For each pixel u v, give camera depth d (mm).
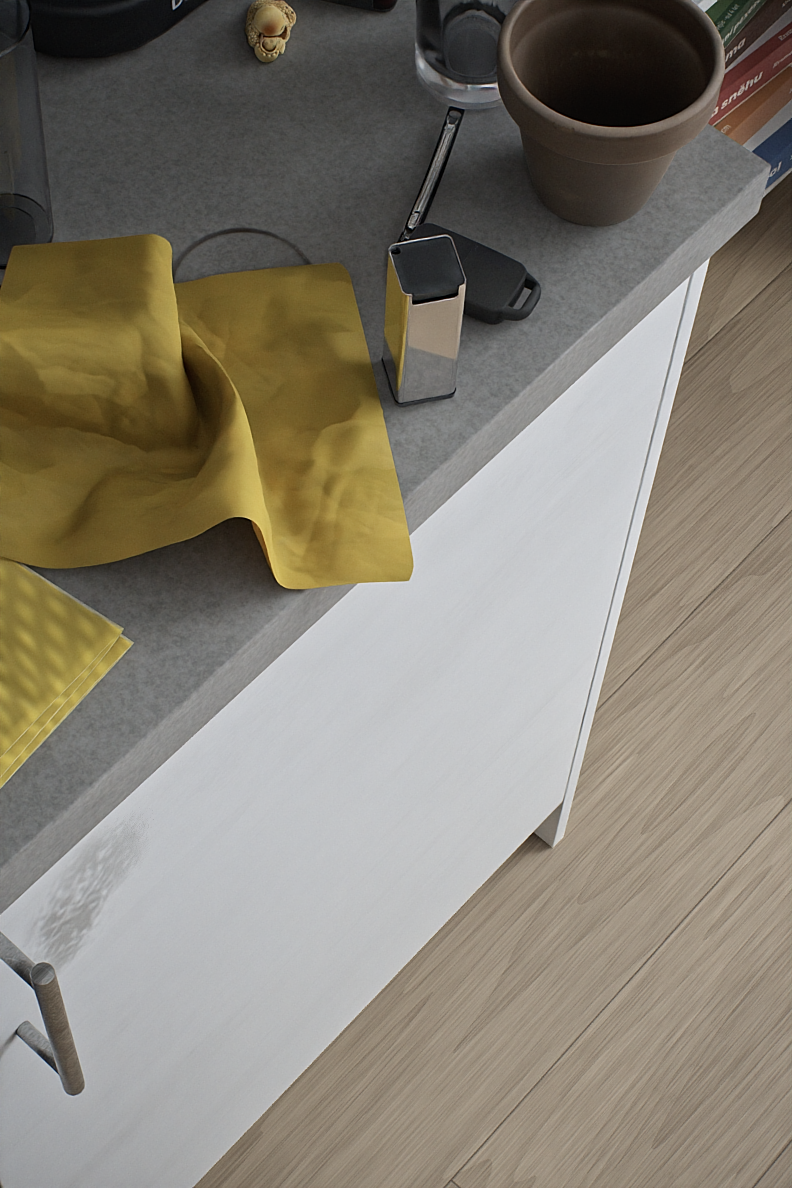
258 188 1166
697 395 2232
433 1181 1810
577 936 1925
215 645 1022
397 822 1502
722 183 1179
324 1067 1856
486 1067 1861
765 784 2007
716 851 1971
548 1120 1839
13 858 964
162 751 1022
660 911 1939
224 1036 1495
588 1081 1858
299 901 1434
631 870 1959
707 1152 1830
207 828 1202
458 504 1194
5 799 978
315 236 1151
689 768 2013
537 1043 1873
